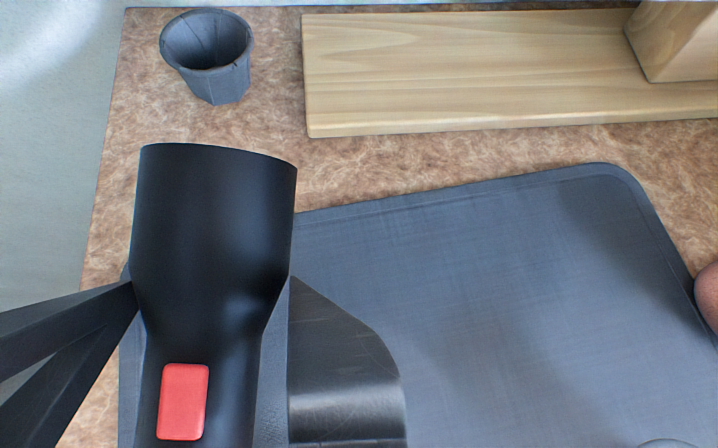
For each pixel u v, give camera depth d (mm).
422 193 292
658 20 322
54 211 619
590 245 285
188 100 315
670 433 240
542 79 330
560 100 323
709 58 318
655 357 257
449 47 337
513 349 253
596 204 299
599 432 238
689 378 254
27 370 1052
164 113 309
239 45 312
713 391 252
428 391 240
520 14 359
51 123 461
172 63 274
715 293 242
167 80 321
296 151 303
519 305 265
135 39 335
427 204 289
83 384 117
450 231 282
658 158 325
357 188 295
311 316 103
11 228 649
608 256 283
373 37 336
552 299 268
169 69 325
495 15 356
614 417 242
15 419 104
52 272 811
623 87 333
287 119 314
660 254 286
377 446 71
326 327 96
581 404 243
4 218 621
